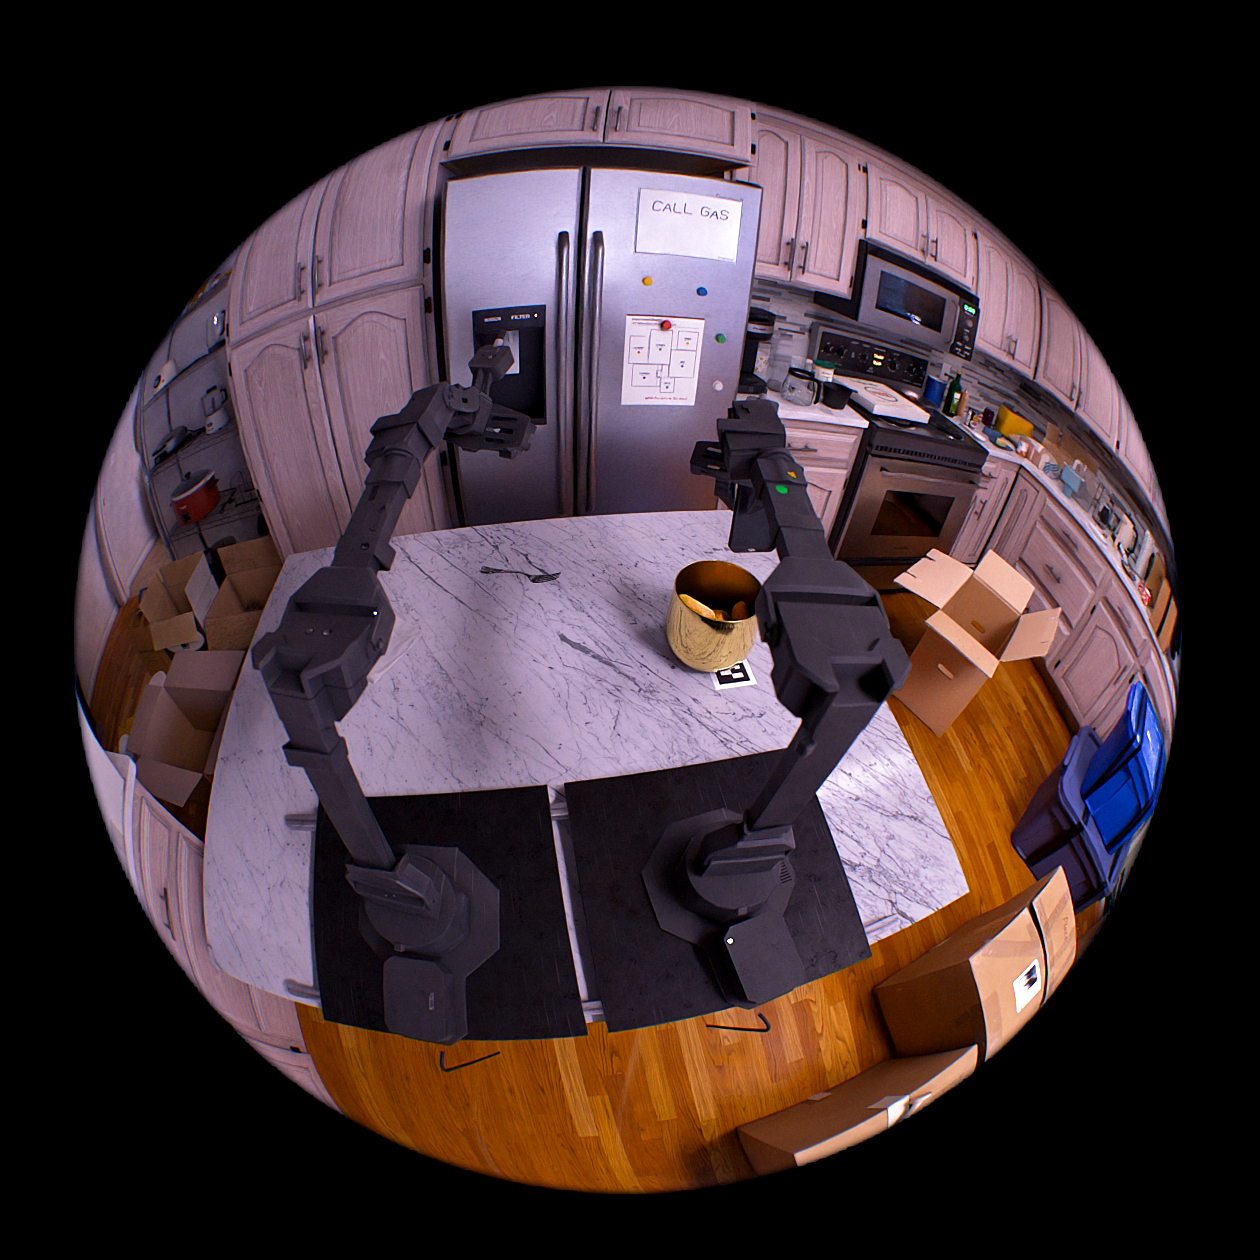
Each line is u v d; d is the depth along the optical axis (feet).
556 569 3.561
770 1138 1.882
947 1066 1.577
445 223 2.612
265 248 2.192
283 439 4.178
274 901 1.746
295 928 1.680
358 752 2.440
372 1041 2.890
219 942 1.418
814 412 5.305
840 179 3.315
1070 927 2.085
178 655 4.531
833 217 3.895
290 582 3.359
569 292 3.381
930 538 6.816
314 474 4.630
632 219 2.915
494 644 3.044
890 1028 3.066
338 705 1.052
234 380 3.370
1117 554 4.492
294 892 1.817
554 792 2.403
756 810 1.450
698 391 4.292
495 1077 2.900
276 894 1.777
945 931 3.886
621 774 2.497
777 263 4.527
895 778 2.507
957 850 4.588
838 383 5.974
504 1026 1.508
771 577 1.185
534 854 2.087
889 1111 1.374
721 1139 2.395
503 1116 2.545
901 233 3.912
